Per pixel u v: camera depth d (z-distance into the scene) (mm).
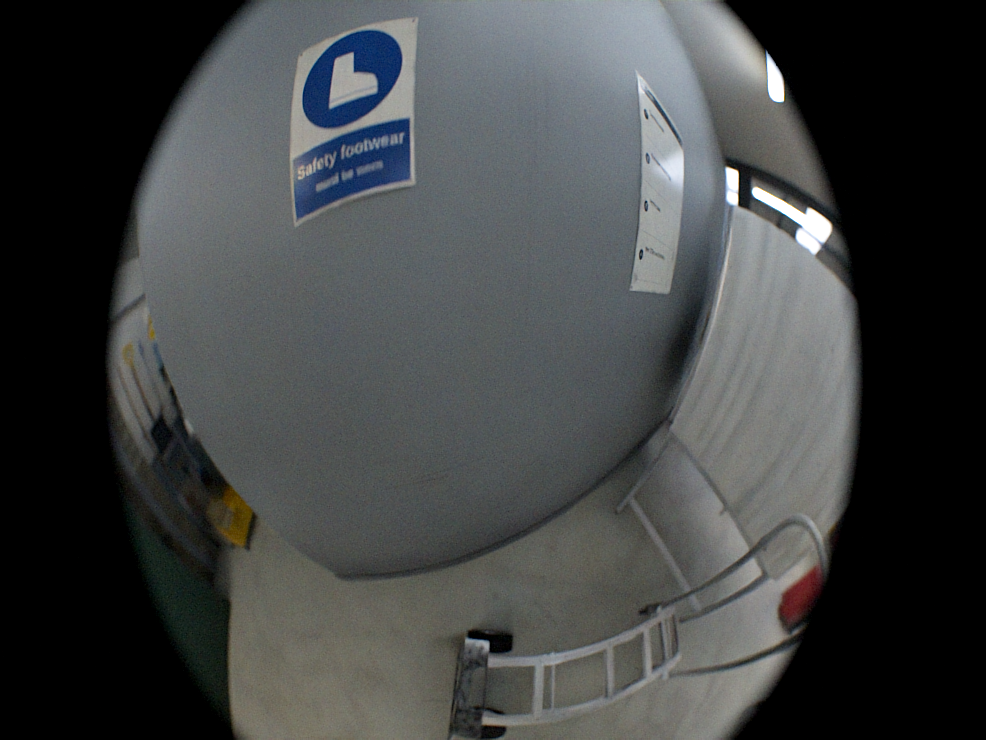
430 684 444
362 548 614
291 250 169
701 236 487
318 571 758
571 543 1047
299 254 179
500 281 326
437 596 849
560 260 342
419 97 141
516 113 188
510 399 467
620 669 348
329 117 102
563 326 421
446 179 221
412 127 163
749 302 199
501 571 972
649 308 529
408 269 266
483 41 102
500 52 118
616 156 250
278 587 499
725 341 342
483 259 299
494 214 268
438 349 346
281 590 499
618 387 670
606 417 745
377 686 352
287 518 395
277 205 124
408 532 631
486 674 464
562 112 193
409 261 261
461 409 429
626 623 551
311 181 139
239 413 200
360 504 470
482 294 327
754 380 212
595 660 457
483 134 198
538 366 450
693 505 899
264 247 138
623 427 929
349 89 91
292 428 288
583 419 658
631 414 899
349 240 210
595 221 320
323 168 139
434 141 186
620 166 263
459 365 376
